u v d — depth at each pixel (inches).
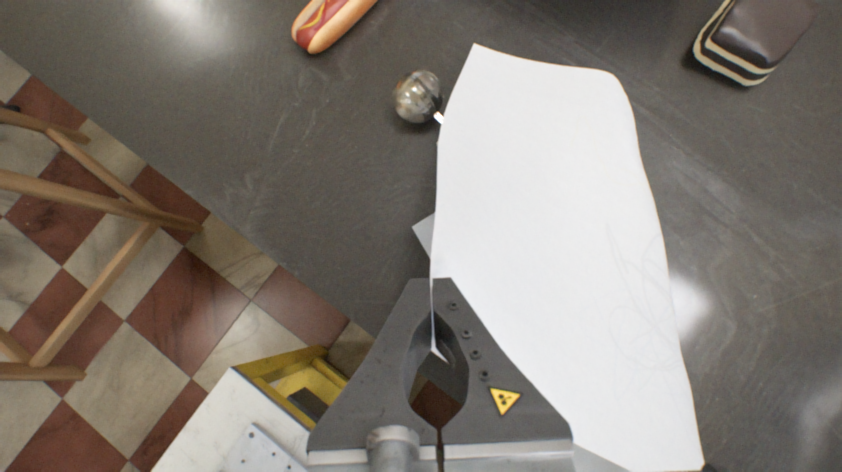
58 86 19.23
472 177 11.94
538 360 10.61
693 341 15.62
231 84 18.67
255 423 25.53
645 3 18.05
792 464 14.73
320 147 17.89
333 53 18.61
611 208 14.13
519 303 10.76
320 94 18.31
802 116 16.79
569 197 13.99
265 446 24.93
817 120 16.72
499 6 18.47
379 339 6.75
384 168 17.55
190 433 25.72
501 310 10.18
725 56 16.09
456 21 18.48
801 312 15.55
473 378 6.12
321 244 17.17
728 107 17.04
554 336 11.24
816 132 16.64
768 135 16.74
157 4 19.63
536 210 13.23
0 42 19.84
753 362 15.37
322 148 17.88
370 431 5.54
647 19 17.92
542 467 5.21
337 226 17.25
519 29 18.22
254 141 18.14
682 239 16.27
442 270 8.84
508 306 10.40
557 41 18.01
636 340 12.53
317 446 5.41
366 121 17.96
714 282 15.93
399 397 5.92
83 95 19.06
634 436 11.41
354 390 6.03
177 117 18.57
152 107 18.73
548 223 13.19
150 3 19.67
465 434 5.47
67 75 19.30
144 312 46.34
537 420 5.58
